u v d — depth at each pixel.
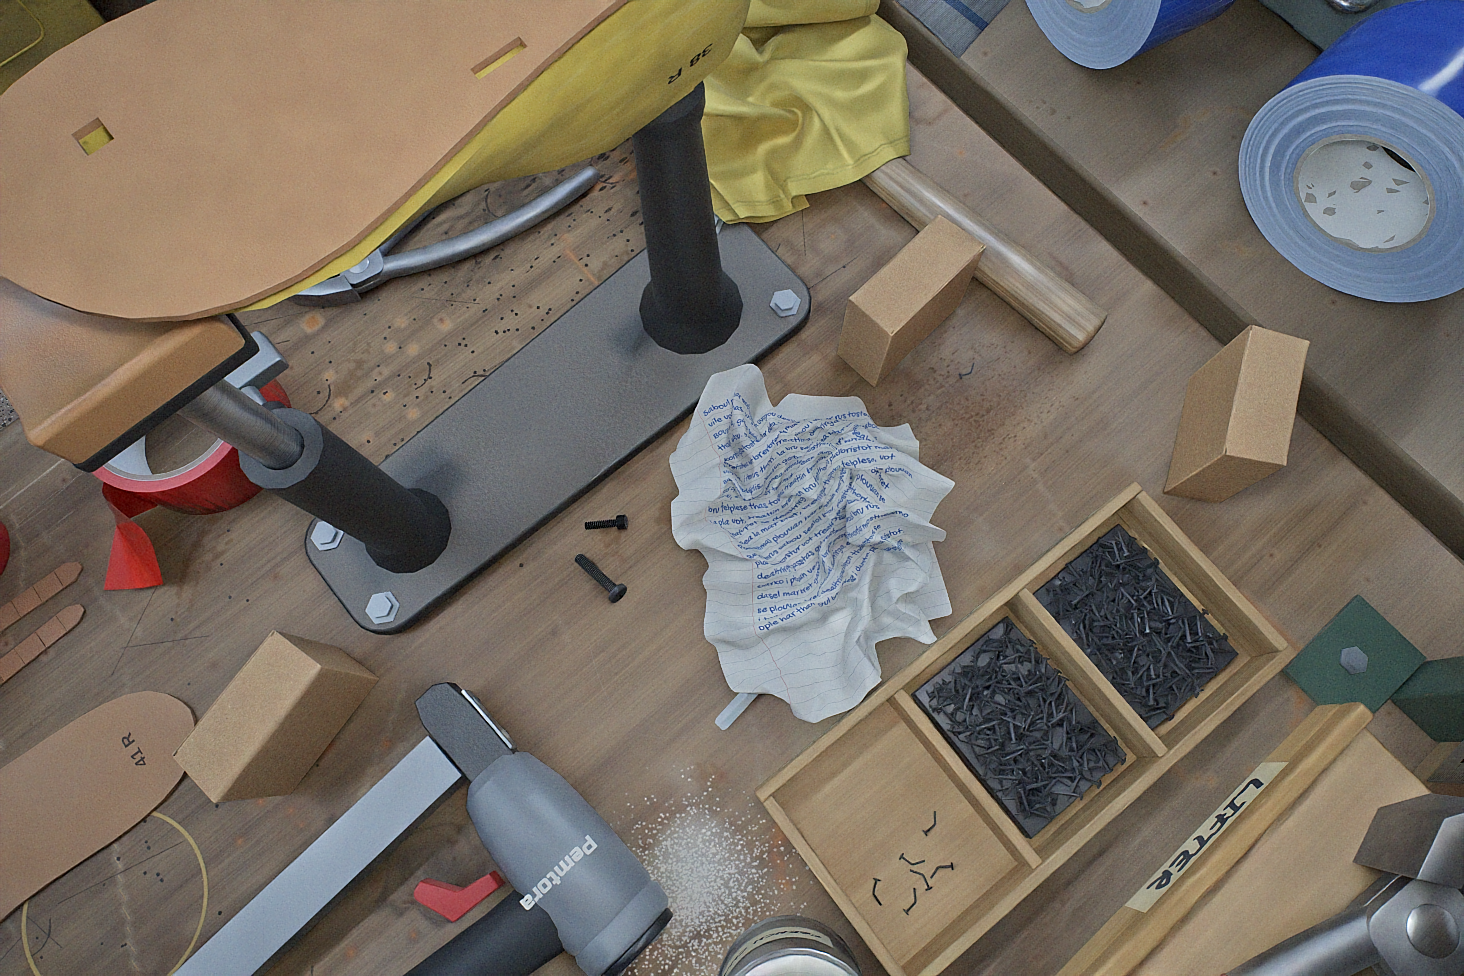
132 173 0.243
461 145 0.249
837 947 0.426
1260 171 0.533
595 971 0.425
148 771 0.490
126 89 0.248
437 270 0.570
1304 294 0.554
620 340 0.542
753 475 0.503
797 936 0.416
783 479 0.514
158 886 0.477
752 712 0.495
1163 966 0.251
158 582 0.503
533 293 0.564
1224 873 0.249
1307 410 0.561
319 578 0.519
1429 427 0.531
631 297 0.549
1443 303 0.551
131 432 0.274
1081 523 0.498
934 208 0.550
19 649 0.509
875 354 0.507
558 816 0.440
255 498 0.532
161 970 0.466
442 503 0.516
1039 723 0.475
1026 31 0.609
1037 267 0.538
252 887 0.476
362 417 0.544
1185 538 0.479
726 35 0.340
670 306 0.509
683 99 0.364
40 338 0.265
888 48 0.600
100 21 1.569
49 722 0.500
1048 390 0.540
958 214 0.548
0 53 1.503
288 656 0.437
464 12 0.255
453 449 0.525
